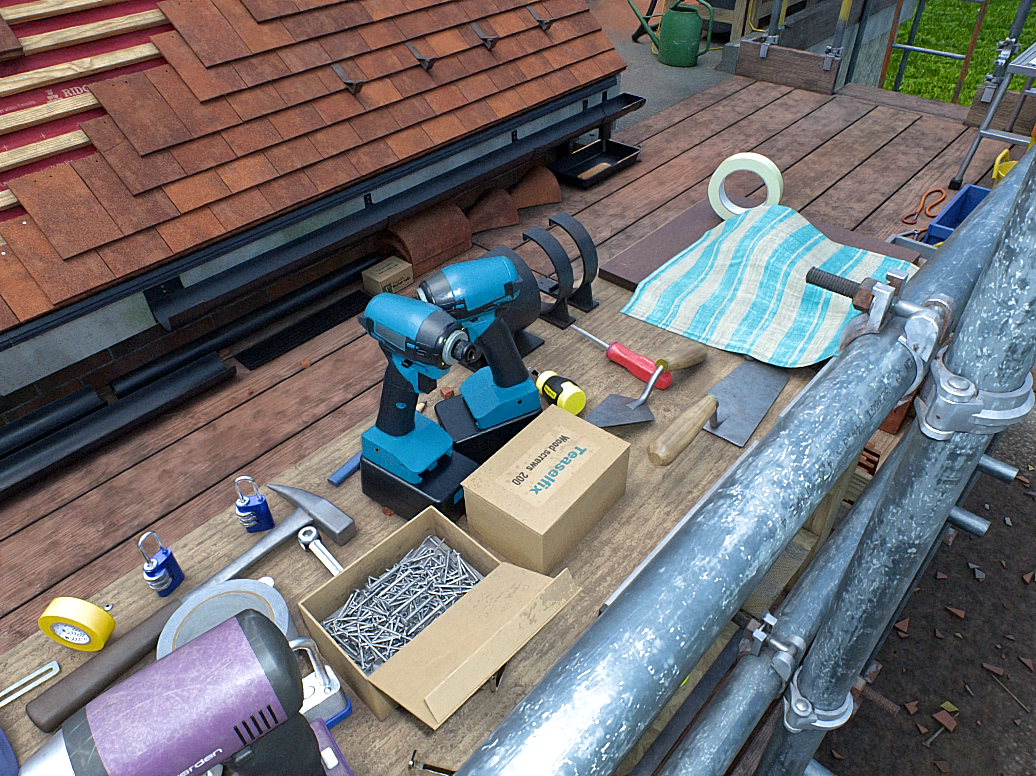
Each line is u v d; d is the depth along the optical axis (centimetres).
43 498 187.8
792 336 97.0
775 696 78.3
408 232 261.0
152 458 198.0
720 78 427.0
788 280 100.6
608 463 72.6
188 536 76.4
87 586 166.8
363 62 253.8
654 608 33.6
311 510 75.6
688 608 33.9
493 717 60.9
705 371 95.0
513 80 285.8
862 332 50.2
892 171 324.1
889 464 98.6
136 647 64.5
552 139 305.1
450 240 271.2
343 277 258.0
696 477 80.9
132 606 70.1
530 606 52.7
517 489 70.3
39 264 187.4
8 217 192.3
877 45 597.8
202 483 190.4
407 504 74.5
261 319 239.4
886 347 48.1
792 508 39.0
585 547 74.0
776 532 37.9
